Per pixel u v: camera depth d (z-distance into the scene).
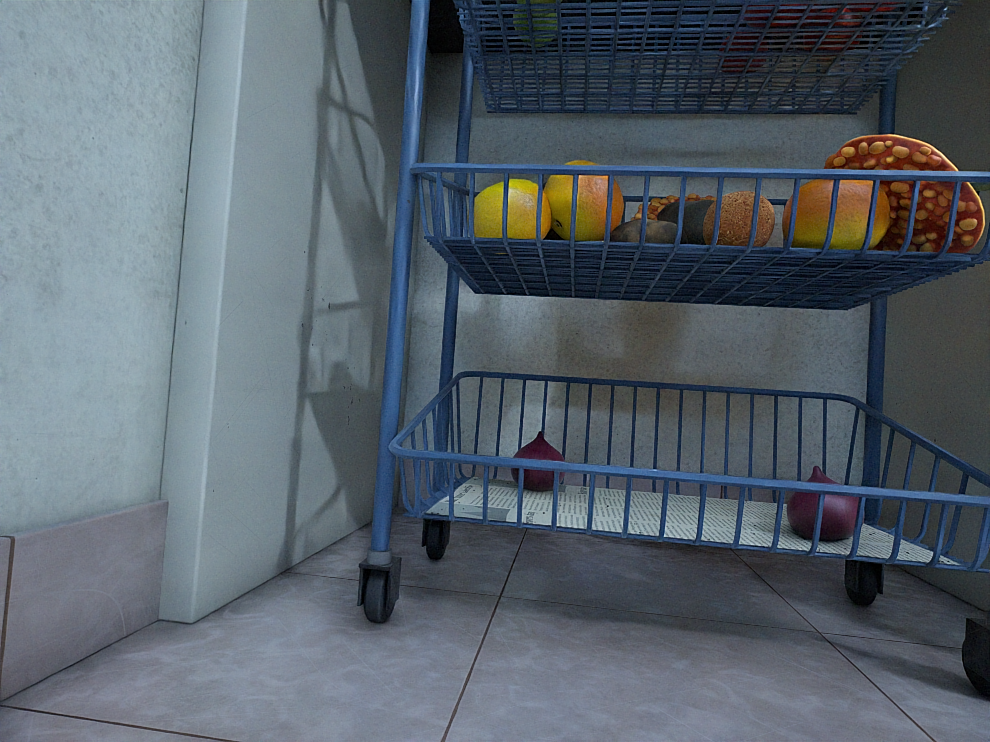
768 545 0.477
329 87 0.699
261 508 0.605
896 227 0.514
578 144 1.076
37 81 0.379
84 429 0.432
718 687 0.457
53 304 0.400
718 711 0.420
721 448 1.019
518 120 1.092
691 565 0.813
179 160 0.514
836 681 0.481
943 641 0.589
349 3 0.740
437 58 1.118
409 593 0.622
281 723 0.368
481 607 0.595
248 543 0.585
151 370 0.496
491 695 0.420
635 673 0.471
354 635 0.506
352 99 0.767
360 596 0.524
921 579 0.823
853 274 0.544
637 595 0.667
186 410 0.514
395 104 0.934
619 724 0.394
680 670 0.482
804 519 0.503
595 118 1.074
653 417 1.036
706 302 0.727
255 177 0.557
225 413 0.533
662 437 1.033
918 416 0.852
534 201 0.537
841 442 0.995
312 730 0.363
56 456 0.410
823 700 0.447
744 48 0.635
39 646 0.394
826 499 0.497
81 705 0.372
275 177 0.592
